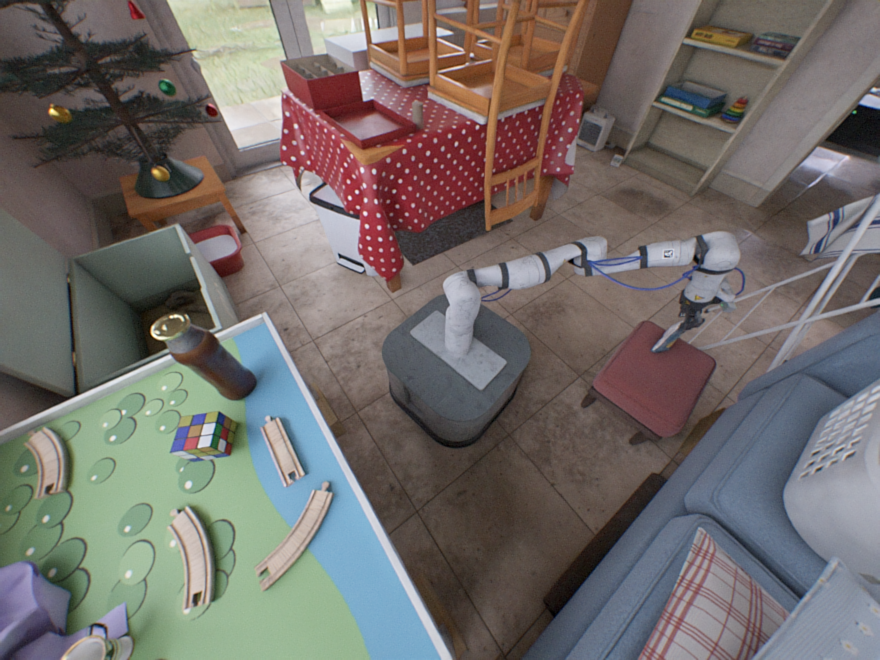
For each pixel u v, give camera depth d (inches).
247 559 21.45
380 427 49.91
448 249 75.37
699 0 72.14
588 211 86.39
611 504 44.09
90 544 21.78
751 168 86.52
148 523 22.57
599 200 89.74
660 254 33.69
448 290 34.96
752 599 18.26
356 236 61.33
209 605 20.03
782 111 77.32
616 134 108.97
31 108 63.43
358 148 43.00
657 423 41.04
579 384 55.07
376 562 21.49
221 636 19.20
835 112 70.82
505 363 43.31
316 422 27.15
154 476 24.39
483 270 35.64
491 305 65.51
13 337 32.37
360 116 48.99
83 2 59.18
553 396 53.63
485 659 34.82
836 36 66.57
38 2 40.86
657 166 94.96
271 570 20.75
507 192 57.53
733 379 56.24
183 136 79.78
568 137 62.30
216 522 22.68
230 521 22.74
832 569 15.41
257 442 26.06
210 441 23.30
